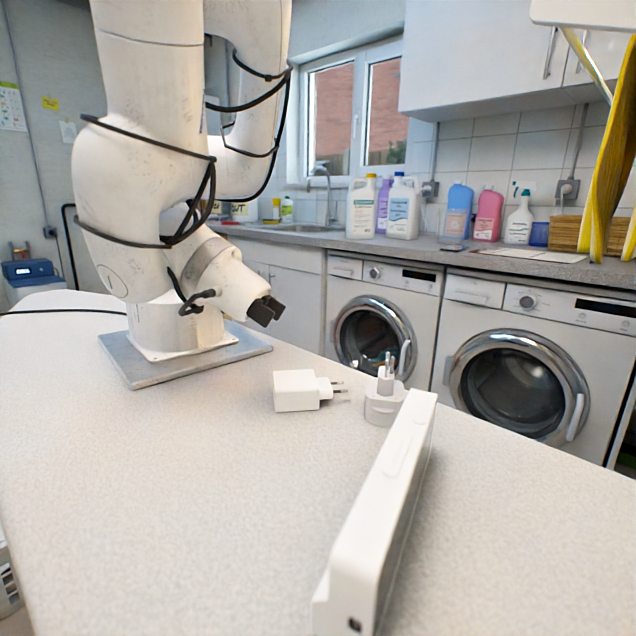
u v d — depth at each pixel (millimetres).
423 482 302
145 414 389
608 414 1153
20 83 2534
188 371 473
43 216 2807
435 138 1886
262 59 375
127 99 287
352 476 307
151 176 300
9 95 2521
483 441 354
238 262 406
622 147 457
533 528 261
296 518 267
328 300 1896
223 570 229
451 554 241
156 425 371
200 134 328
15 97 2545
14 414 386
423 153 1967
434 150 1902
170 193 323
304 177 2738
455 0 1424
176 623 200
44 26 2576
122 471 309
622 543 250
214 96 3057
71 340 580
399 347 1623
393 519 189
